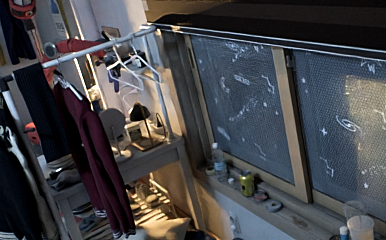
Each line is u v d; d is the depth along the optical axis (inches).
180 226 108.85
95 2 127.35
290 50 75.79
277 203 90.43
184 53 102.58
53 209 90.70
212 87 107.53
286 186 89.97
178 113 107.91
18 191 82.18
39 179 88.13
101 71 136.72
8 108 87.06
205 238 108.58
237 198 99.24
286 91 78.47
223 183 103.11
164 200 126.90
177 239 104.39
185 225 110.09
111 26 124.21
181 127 109.59
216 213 113.62
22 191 82.48
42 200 87.90
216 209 112.66
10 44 189.97
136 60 106.86
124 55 115.94
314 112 81.58
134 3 106.24
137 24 109.40
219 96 106.56
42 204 87.25
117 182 85.30
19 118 83.74
